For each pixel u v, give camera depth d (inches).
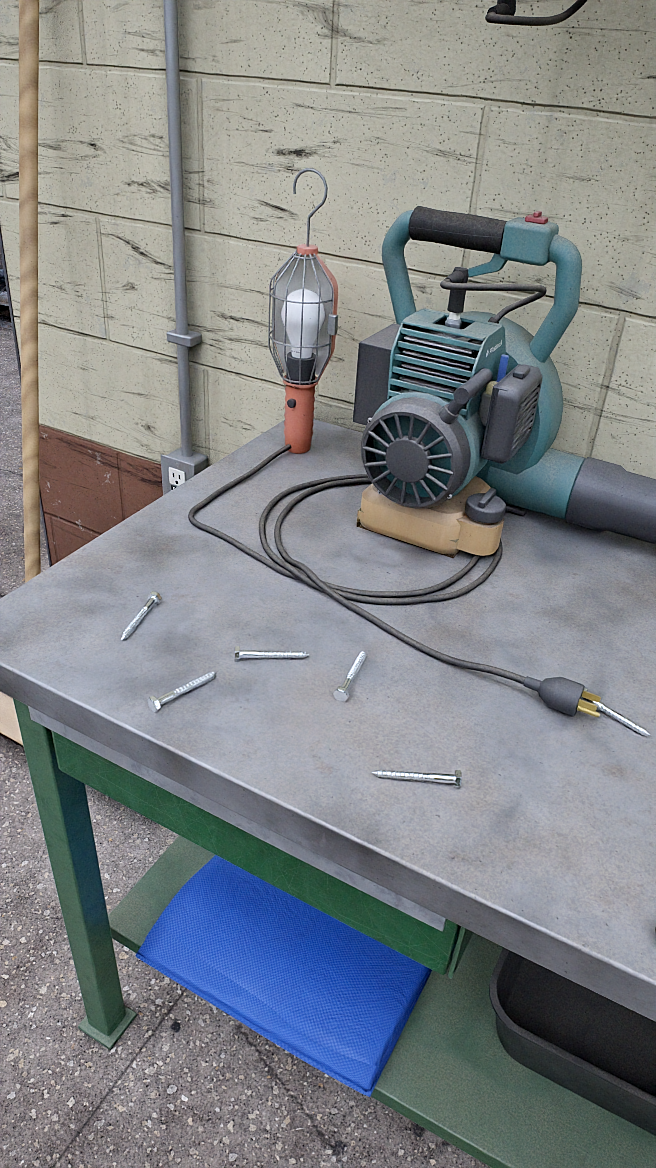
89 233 50.56
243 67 40.68
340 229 42.36
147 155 45.86
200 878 47.20
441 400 33.54
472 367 33.73
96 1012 46.46
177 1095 45.49
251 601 33.10
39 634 30.64
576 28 32.96
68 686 28.39
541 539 38.37
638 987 20.81
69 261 52.44
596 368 39.31
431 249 40.51
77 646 30.19
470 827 24.29
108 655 29.87
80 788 36.74
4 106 49.08
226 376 50.64
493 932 22.63
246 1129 44.23
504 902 22.23
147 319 51.56
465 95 36.31
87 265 51.87
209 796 26.45
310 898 28.96
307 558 35.94
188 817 30.42
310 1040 40.39
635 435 39.91
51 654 29.74
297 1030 40.74
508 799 25.26
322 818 24.29
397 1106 38.94
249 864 29.89
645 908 22.25
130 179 47.18
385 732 27.39
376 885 24.88
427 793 25.30
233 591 33.60
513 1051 39.73
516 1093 39.21
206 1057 47.33
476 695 29.15
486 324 33.75
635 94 33.08
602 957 21.01
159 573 34.38
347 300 44.12
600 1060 40.54
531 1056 38.88
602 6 32.15
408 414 33.11
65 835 36.95
